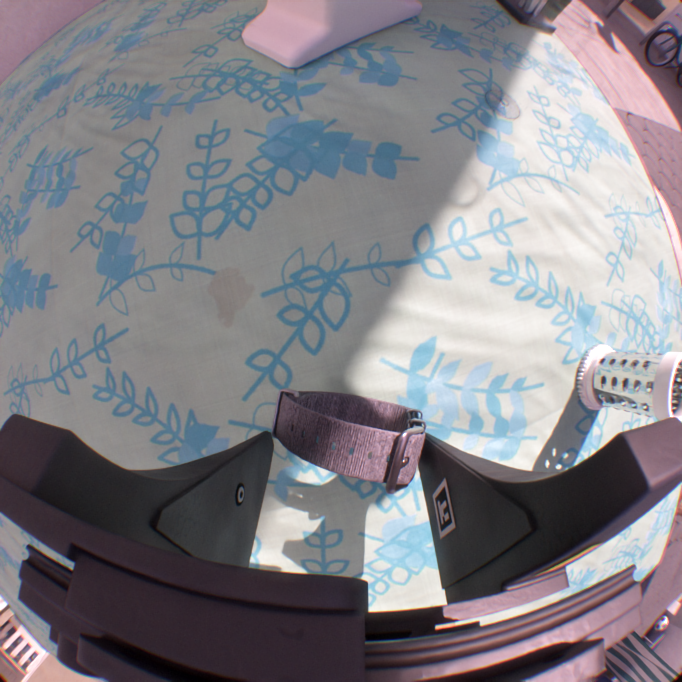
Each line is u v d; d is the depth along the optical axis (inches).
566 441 7.12
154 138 6.80
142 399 6.77
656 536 7.38
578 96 7.28
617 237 7.24
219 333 6.85
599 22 38.68
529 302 7.09
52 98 6.59
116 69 6.72
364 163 6.97
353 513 6.92
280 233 6.90
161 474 2.56
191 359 6.82
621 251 7.24
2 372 6.55
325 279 6.93
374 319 6.96
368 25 6.43
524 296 7.08
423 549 6.97
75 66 6.62
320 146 6.94
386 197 6.98
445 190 7.03
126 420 6.75
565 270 7.14
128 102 6.76
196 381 6.82
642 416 7.25
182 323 6.82
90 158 6.72
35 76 6.48
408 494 6.96
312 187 6.93
